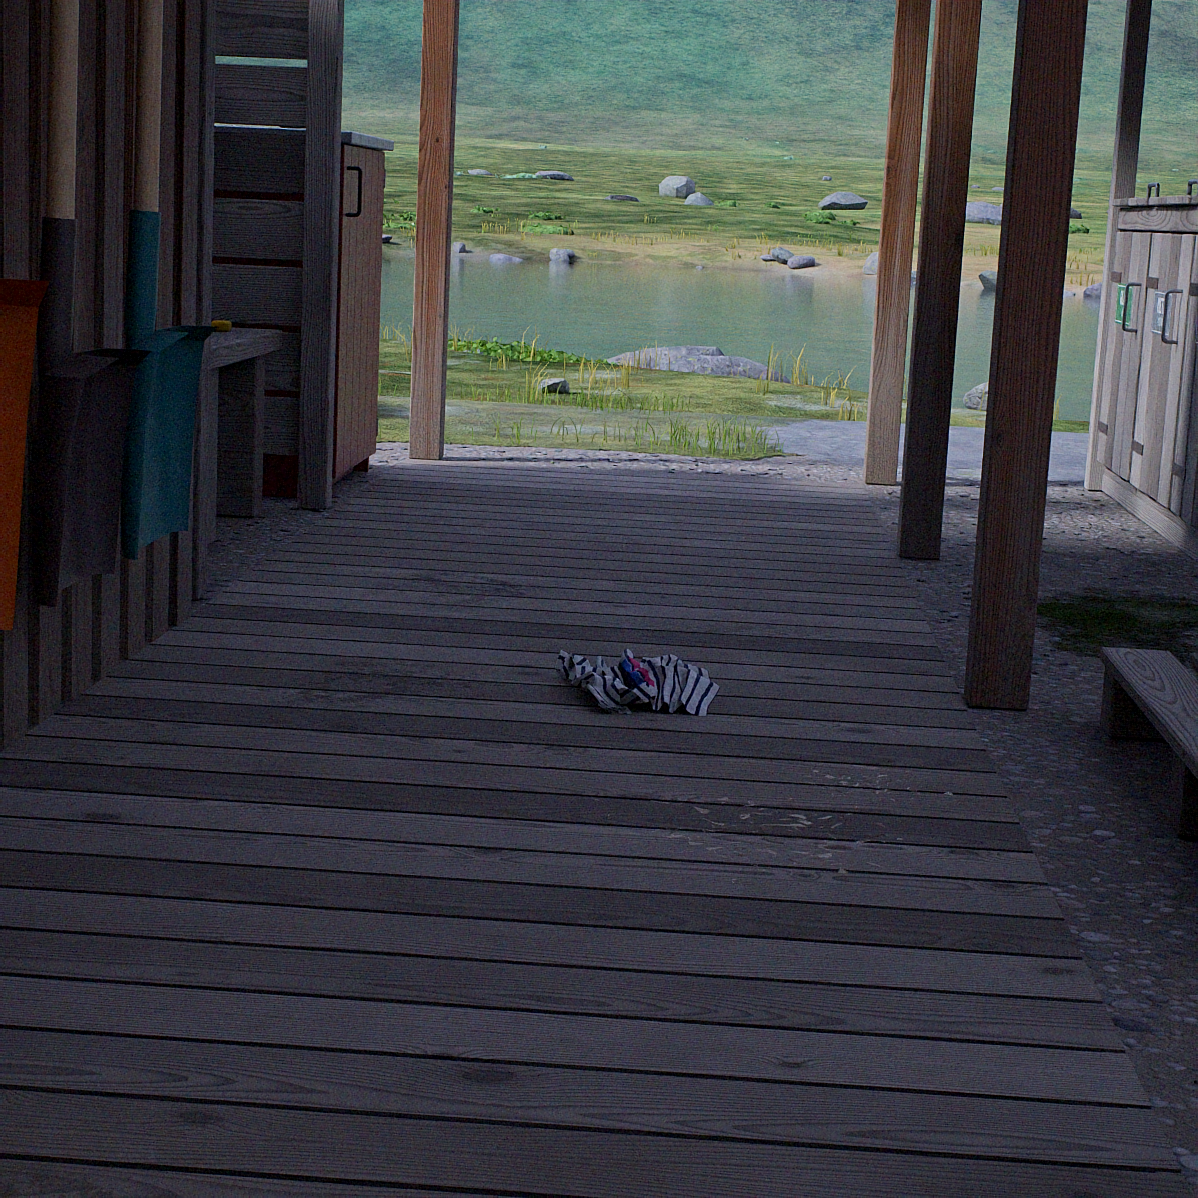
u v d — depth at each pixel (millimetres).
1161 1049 1970
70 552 2770
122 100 3171
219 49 4973
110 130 3120
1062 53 3154
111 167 3135
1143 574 4740
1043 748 3098
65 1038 1867
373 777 2758
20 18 2707
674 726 3111
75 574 2785
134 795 2634
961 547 5011
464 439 6808
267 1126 1710
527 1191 1618
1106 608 4285
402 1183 1623
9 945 2088
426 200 6076
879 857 2515
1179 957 2225
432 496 5427
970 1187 1661
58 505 2592
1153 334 5456
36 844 2411
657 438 6899
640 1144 1709
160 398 3153
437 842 2491
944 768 2944
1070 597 4395
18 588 2828
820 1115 1781
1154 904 2398
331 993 2002
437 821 2576
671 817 2641
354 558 4434
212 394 4460
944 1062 1907
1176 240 5238
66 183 2636
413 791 2702
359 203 5193
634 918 2256
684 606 4071
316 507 5102
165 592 3583
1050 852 2580
